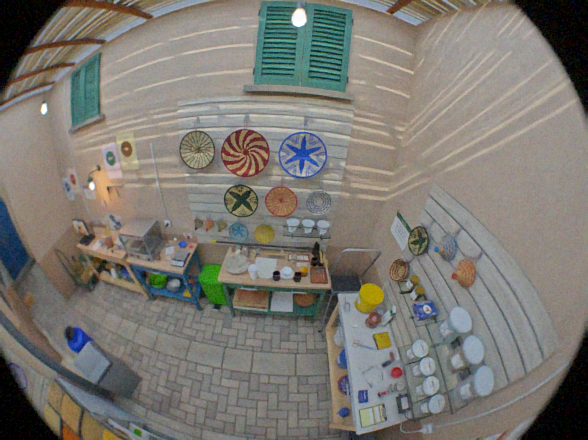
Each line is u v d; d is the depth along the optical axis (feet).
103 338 4.838
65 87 2.563
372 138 4.814
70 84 2.558
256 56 3.514
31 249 3.084
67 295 5.356
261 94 4.230
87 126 3.998
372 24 2.867
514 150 1.323
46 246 4.219
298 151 4.986
